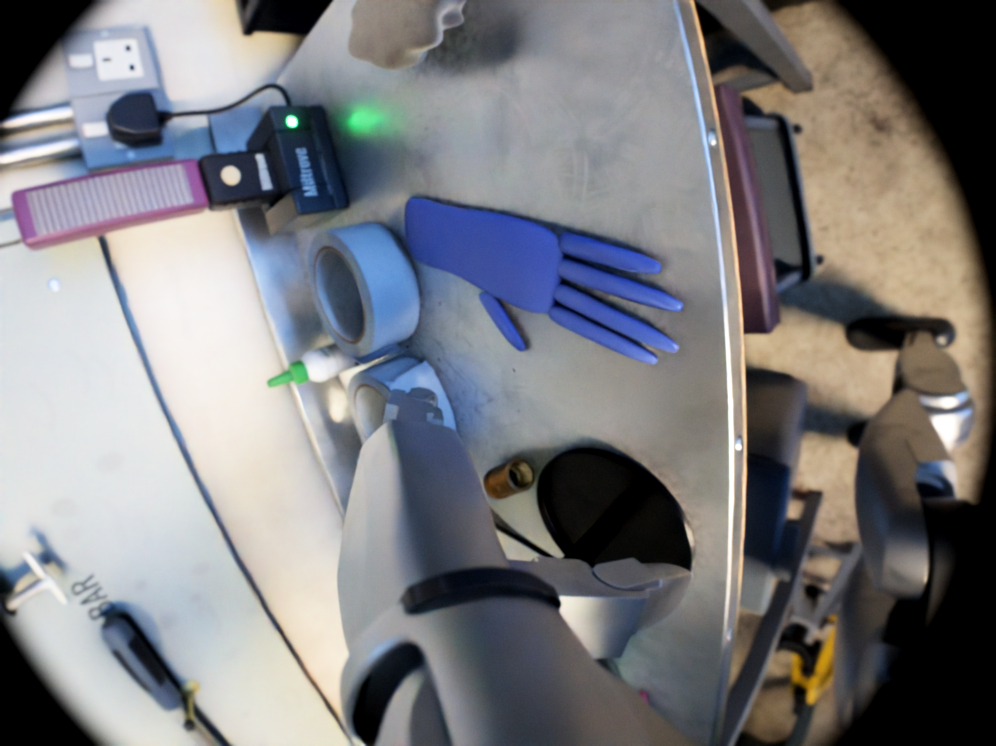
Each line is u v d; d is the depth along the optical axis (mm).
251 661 451
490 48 209
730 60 728
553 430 285
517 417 307
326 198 348
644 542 257
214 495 455
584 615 124
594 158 195
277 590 507
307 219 362
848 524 868
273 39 455
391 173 310
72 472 335
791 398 776
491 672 67
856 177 654
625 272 206
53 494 323
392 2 193
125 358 364
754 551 618
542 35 186
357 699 92
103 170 338
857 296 726
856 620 404
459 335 322
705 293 181
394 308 325
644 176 181
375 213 344
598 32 168
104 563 352
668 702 297
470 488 128
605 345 222
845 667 365
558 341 254
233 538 470
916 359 511
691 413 207
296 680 490
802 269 714
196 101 409
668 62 153
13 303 296
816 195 718
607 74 173
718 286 176
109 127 321
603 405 247
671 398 212
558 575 132
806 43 619
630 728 61
